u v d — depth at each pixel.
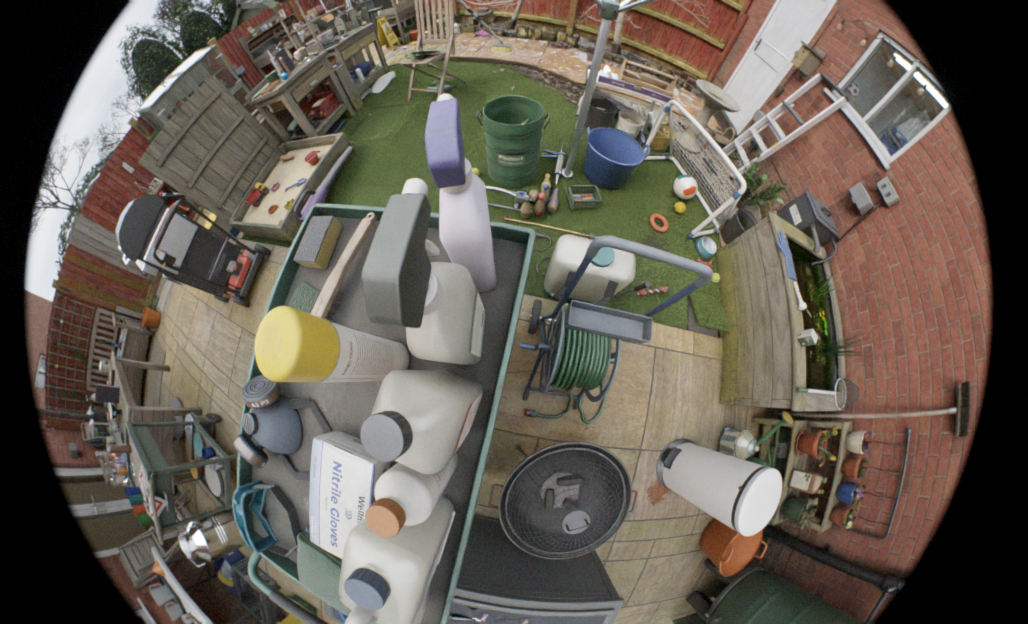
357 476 0.260
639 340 0.601
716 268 1.396
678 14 1.461
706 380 1.176
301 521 0.272
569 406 1.118
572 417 1.147
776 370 0.775
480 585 0.514
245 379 1.155
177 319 1.269
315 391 0.352
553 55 2.167
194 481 0.814
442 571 0.265
